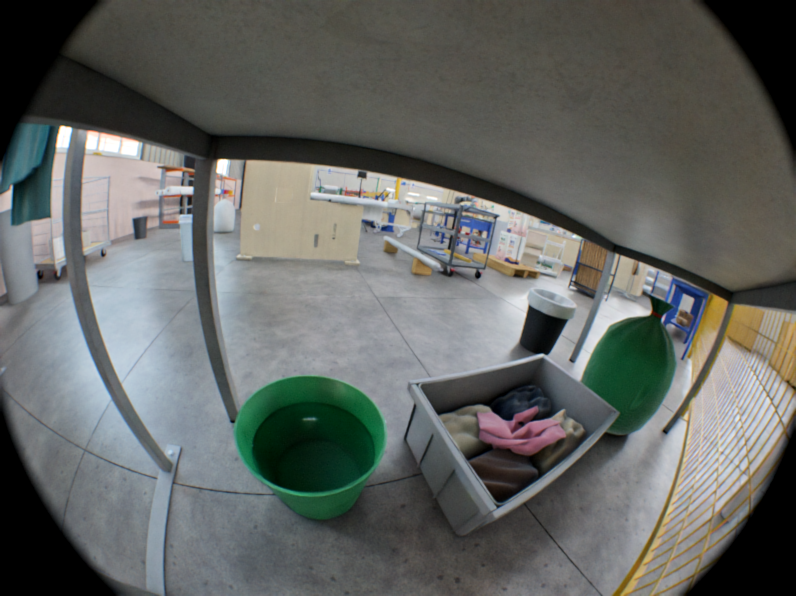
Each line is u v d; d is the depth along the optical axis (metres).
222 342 0.476
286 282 1.697
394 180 16.585
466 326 1.502
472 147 0.322
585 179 0.282
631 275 4.558
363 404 0.474
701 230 0.172
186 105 0.158
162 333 0.759
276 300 1.380
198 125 0.238
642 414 0.511
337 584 0.206
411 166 0.483
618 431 0.582
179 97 0.133
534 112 0.160
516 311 1.941
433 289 2.142
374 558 0.283
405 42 0.105
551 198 0.522
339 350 1.035
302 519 0.340
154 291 1.063
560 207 0.599
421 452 0.540
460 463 0.370
